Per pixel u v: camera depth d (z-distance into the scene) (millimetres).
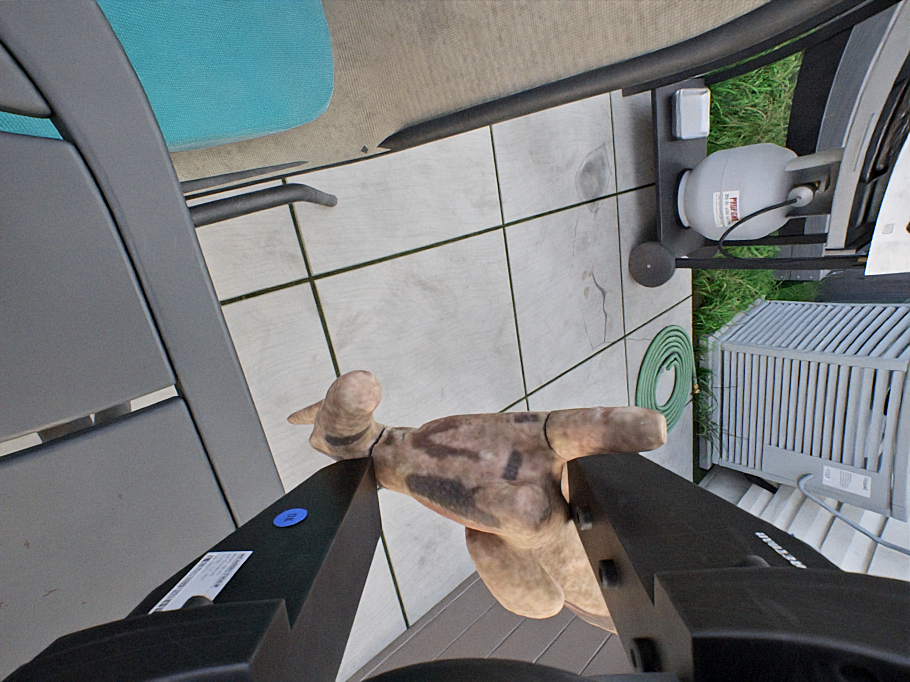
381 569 1218
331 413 133
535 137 1369
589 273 1644
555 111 1410
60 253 177
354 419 132
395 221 1099
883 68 1210
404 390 1185
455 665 51
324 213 984
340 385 128
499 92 486
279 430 986
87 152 178
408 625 1311
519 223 1378
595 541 117
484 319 1338
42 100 173
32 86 172
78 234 179
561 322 1579
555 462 131
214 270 862
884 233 1203
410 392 1199
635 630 89
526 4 439
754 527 95
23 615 190
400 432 150
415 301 1169
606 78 417
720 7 367
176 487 213
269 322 942
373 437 152
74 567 195
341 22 527
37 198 173
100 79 179
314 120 531
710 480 2639
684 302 2168
